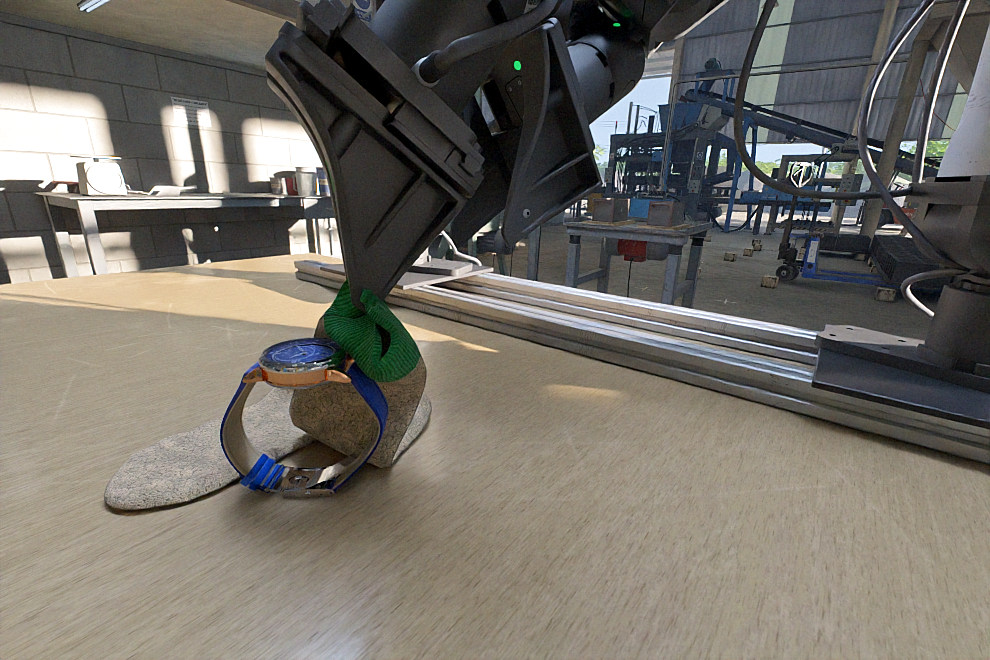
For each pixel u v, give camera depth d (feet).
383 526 0.749
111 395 1.158
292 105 0.690
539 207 0.956
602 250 8.668
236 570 0.656
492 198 1.126
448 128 0.661
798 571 0.687
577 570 0.676
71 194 7.452
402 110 0.643
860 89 46.928
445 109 0.652
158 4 18.969
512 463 0.930
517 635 0.575
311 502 0.799
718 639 0.579
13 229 7.725
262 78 10.476
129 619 0.579
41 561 0.661
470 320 1.819
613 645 0.567
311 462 0.912
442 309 1.906
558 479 0.884
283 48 0.576
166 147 9.248
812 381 1.100
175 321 1.756
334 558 0.683
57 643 0.547
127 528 0.727
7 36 7.237
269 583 0.637
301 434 0.961
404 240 0.769
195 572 0.651
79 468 0.870
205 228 10.141
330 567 0.667
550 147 0.947
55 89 7.793
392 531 0.739
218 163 10.088
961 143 1.049
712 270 17.890
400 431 0.871
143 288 2.241
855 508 0.830
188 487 0.788
